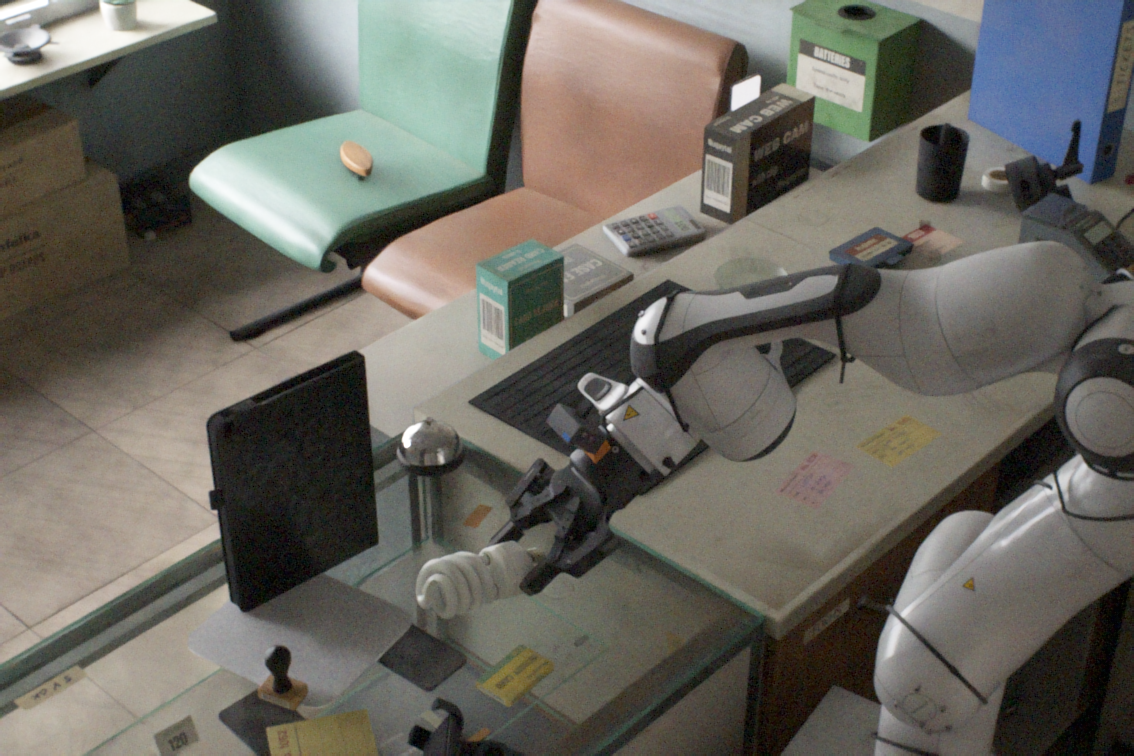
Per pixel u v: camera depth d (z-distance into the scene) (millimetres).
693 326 1613
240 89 4902
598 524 1747
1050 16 2836
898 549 2184
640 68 3578
